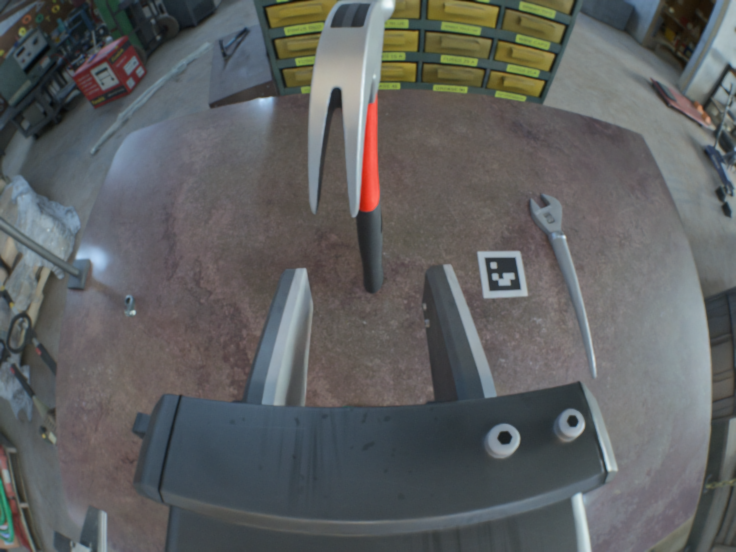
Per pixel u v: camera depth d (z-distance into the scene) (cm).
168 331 39.4
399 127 49.7
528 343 36.9
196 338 39.0
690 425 28.7
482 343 37.3
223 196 46.6
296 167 47.6
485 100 52.2
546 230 41.0
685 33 181.6
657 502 24.9
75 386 36.3
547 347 36.6
